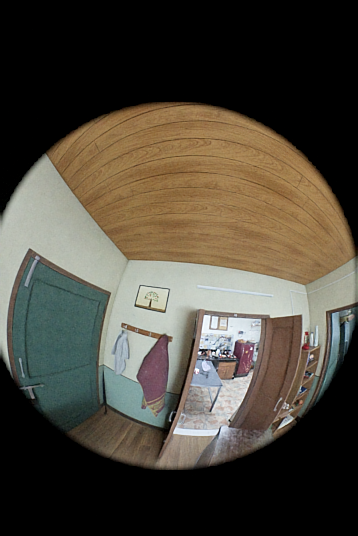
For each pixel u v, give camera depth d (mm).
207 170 262
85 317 723
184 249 987
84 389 424
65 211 325
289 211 232
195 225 669
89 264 739
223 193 368
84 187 297
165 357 776
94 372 668
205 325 3202
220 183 314
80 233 550
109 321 1088
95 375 665
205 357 2346
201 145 132
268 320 770
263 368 555
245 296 972
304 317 624
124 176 311
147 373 667
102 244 850
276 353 501
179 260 1211
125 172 286
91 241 698
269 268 860
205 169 259
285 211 253
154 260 1310
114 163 209
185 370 784
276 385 283
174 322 996
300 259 482
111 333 1025
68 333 498
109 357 904
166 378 677
